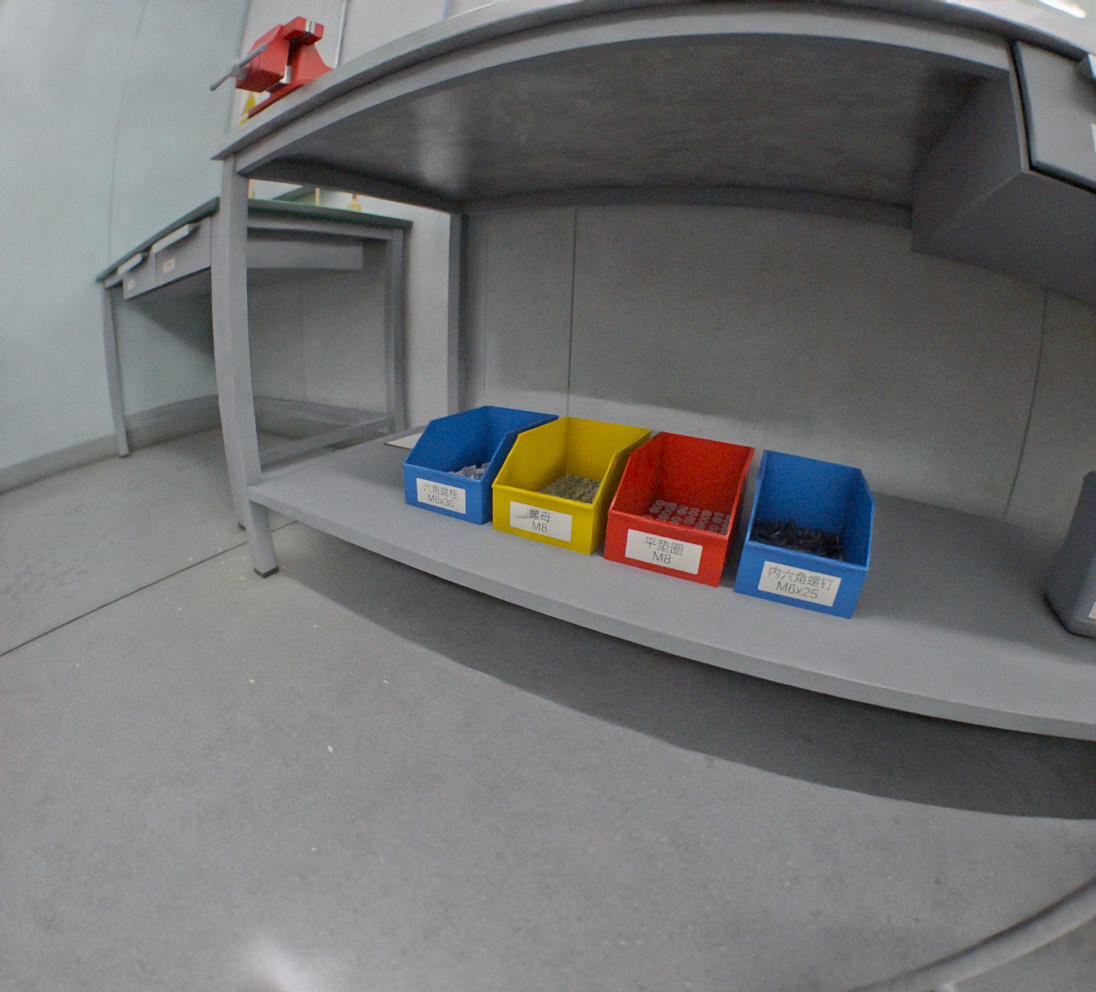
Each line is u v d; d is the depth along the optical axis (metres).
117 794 0.374
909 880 0.310
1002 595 0.495
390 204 1.350
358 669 0.676
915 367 0.823
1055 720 0.268
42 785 0.333
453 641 0.759
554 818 0.458
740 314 0.990
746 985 0.253
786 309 0.935
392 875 0.376
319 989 0.243
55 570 0.796
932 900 0.275
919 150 0.436
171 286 1.070
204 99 1.478
